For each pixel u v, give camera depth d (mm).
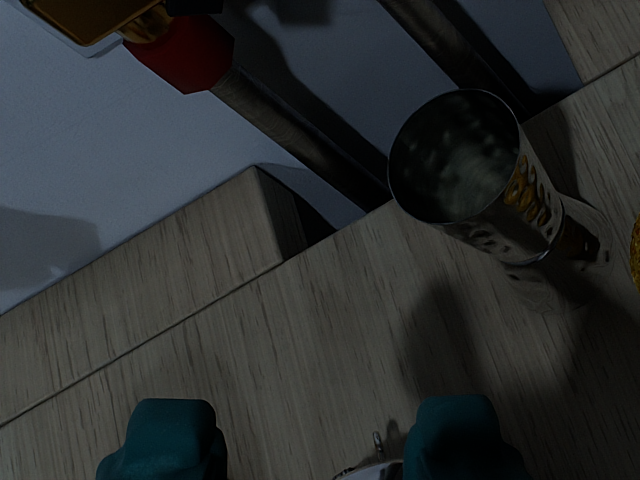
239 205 560
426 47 491
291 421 505
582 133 502
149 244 572
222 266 550
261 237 548
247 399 518
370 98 561
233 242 553
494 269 494
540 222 432
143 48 440
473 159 450
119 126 524
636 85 500
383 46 537
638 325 461
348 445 491
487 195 463
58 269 584
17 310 588
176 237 567
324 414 500
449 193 448
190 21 440
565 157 501
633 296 466
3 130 505
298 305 526
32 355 574
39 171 530
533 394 467
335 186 541
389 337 502
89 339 564
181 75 450
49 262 578
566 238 453
